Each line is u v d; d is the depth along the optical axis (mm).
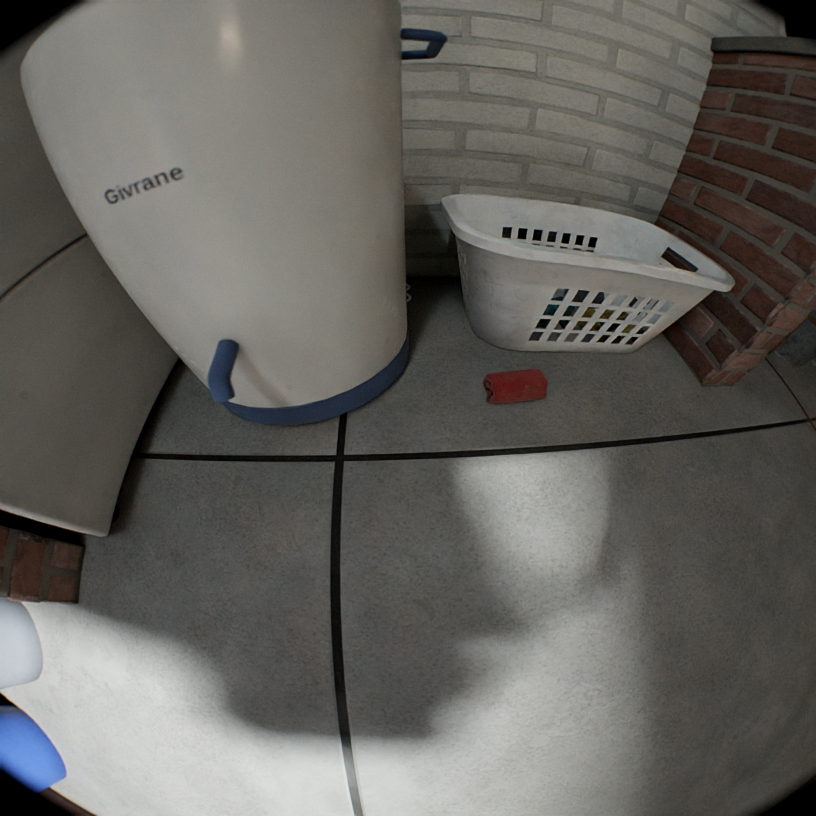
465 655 260
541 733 177
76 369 272
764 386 524
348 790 116
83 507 262
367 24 64
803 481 359
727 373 471
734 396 500
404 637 276
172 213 142
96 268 273
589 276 358
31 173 102
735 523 333
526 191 501
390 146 190
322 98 111
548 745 162
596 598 295
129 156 91
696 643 226
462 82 278
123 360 362
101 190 106
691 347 528
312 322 285
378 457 425
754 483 373
